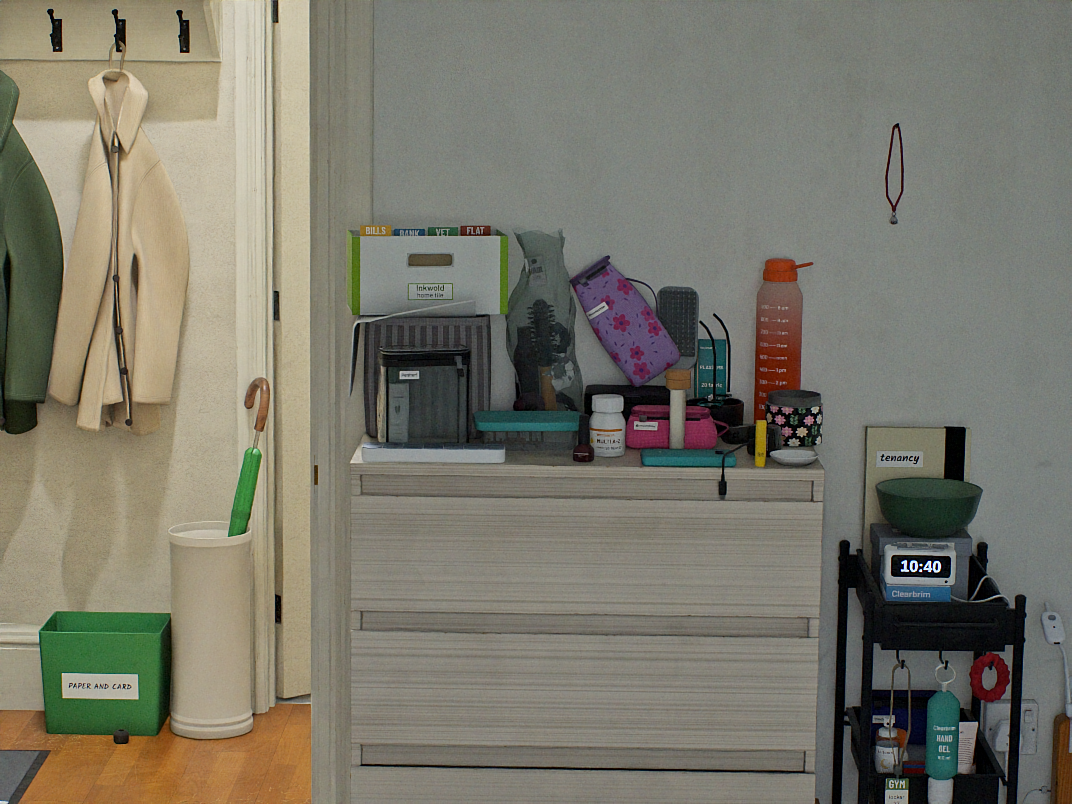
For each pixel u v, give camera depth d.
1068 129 4.141
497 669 3.861
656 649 3.852
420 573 3.840
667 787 3.871
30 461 6.443
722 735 3.871
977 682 3.794
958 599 3.944
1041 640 4.274
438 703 3.871
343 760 4.316
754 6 4.120
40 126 6.311
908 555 3.850
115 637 6.263
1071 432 4.218
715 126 4.151
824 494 4.242
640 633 3.885
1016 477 4.231
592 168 4.165
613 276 4.059
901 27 4.120
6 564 6.486
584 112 4.151
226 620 6.257
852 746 4.230
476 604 3.846
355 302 3.987
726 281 4.190
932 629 3.848
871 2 4.115
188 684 6.280
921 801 3.890
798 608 3.838
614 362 4.214
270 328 6.425
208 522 6.402
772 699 3.861
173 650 6.311
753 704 3.862
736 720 3.867
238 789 5.901
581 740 3.876
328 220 4.174
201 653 6.257
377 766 3.879
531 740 3.878
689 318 4.167
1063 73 4.127
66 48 6.262
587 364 4.216
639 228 4.179
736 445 3.996
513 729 3.875
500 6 4.127
